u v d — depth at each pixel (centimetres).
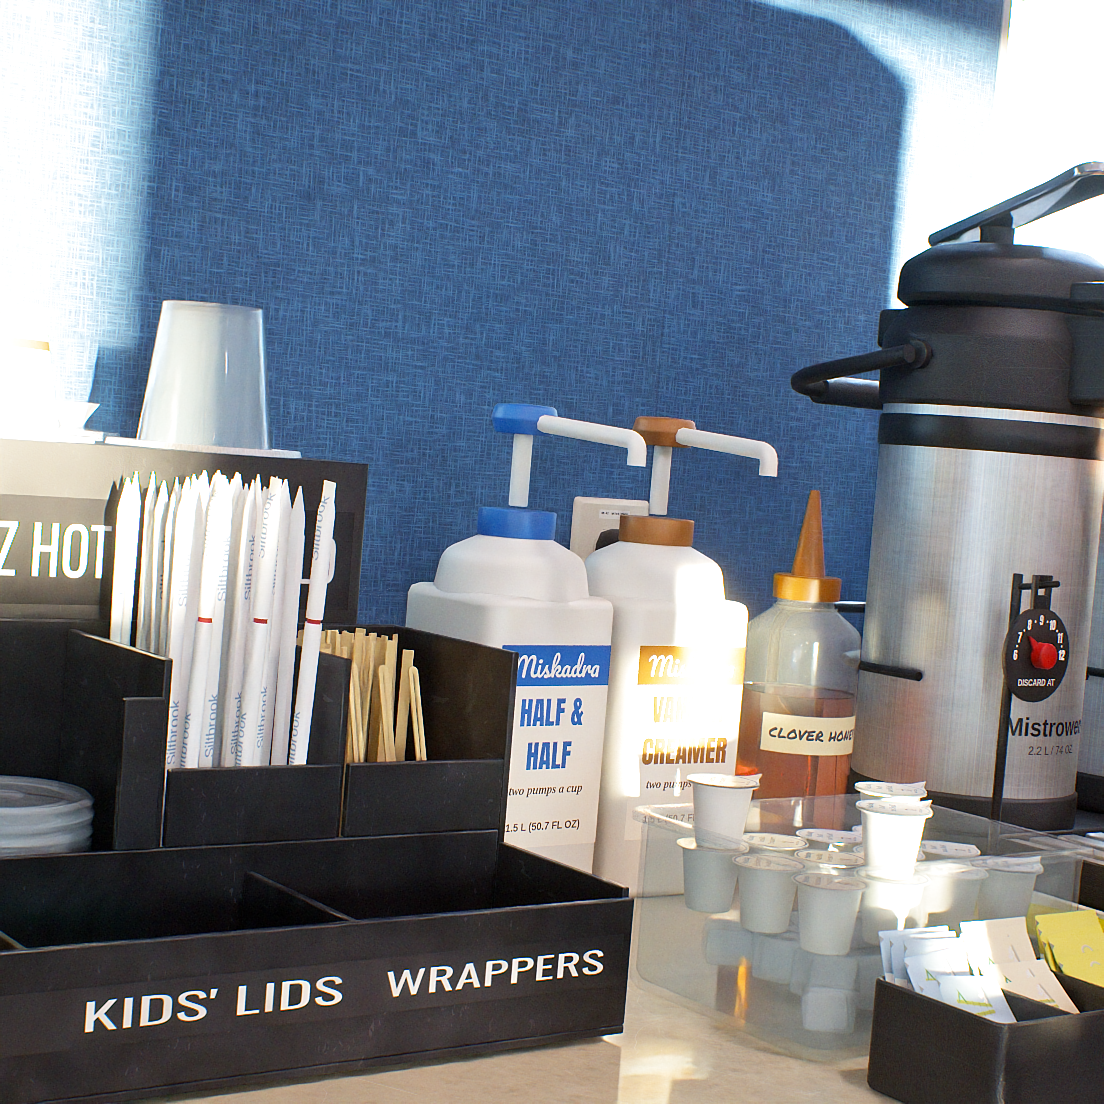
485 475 141.4
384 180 134.4
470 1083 78.6
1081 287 120.6
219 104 126.9
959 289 122.1
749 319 154.5
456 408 139.5
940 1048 78.6
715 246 151.8
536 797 108.2
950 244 124.7
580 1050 84.1
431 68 135.8
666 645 112.8
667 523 115.1
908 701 123.9
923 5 162.2
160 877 83.3
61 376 122.5
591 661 109.7
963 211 167.1
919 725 123.4
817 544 118.7
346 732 88.5
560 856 109.7
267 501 84.8
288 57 129.4
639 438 103.2
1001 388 120.6
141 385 125.6
